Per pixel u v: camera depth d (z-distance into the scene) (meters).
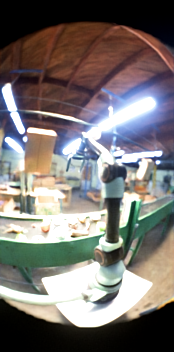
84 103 2.100
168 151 4.081
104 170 0.251
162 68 0.482
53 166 6.606
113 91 1.606
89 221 0.911
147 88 1.041
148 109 1.671
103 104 2.174
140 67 0.719
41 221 0.759
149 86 0.982
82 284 0.243
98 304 0.106
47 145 0.954
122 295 0.145
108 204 0.242
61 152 6.877
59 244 0.426
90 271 0.343
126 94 1.546
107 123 2.232
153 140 3.574
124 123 3.021
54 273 0.689
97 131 2.680
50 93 1.724
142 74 0.872
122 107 2.132
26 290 0.249
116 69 0.912
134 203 0.687
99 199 4.191
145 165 1.933
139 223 0.764
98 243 0.547
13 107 1.346
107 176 0.241
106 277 0.158
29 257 0.337
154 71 0.662
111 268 0.182
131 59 0.565
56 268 0.788
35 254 0.357
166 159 6.589
